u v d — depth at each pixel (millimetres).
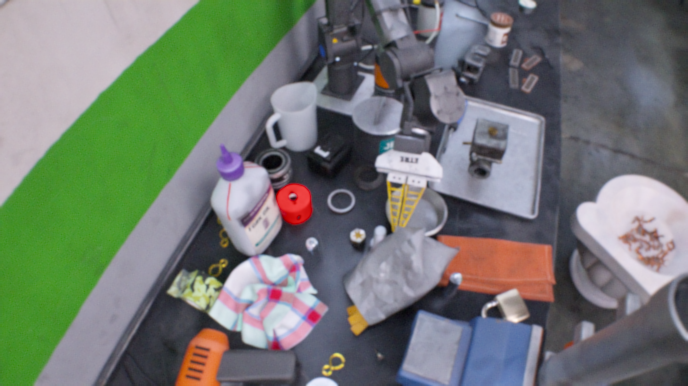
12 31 315
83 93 425
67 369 500
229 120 761
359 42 816
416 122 585
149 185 591
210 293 610
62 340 482
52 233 434
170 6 515
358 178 772
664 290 236
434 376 468
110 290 561
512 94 928
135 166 550
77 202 462
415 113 570
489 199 745
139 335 609
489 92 933
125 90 488
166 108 578
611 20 2813
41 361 450
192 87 622
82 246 487
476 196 750
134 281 613
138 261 612
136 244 597
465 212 735
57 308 464
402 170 599
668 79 2373
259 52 789
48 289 444
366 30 1102
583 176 1887
